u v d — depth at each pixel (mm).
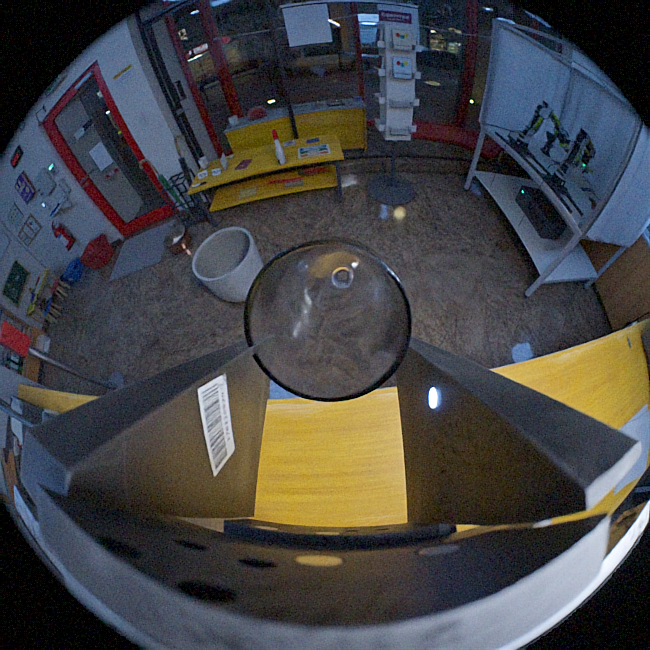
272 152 1572
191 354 1480
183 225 2027
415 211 1782
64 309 1932
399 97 1043
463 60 1320
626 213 461
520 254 1557
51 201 1099
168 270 1808
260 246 1769
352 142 1906
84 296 1920
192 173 1669
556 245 1307
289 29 715
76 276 2014
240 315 1553
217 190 1911
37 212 1046
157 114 1032
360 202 1863
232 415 61
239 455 63
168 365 1465
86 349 1616
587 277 1182
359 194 1906
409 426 77
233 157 1628
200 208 1985
